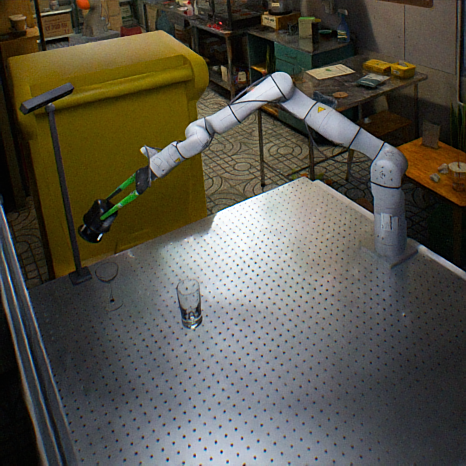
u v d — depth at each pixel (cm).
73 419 112.6
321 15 452.5
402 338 128.7
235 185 363.3
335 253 162.4
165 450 104.8
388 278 149.8
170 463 102.1
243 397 115.9
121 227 242.2
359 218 179.2
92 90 212.2
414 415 108.5
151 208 247.6
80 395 118.6
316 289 147.7
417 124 353.3
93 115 226.2
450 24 337.8
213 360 126.3
